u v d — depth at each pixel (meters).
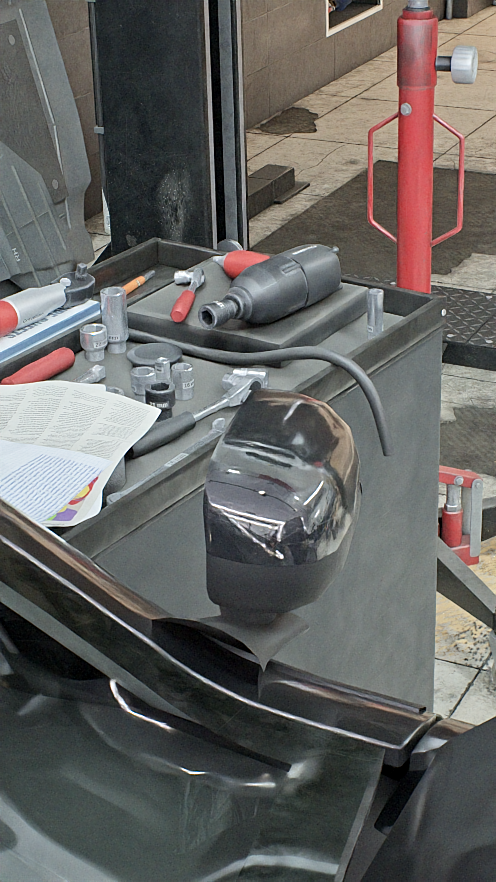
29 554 1.245
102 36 4.430
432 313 2.124
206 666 1.252
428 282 2.981
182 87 4.384
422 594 2.296
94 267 2.282
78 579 1.257
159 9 4.323
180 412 1.933
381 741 1.189
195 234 4.547
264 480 1.250
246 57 6.152
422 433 2.185
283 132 6.225
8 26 4.758
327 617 2.082
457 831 0.949
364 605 2.158
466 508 3.200
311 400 1.388
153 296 2.174
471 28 7.692
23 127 4.788
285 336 2.040
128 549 1.694
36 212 4.752
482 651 3.062
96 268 2.280
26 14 4.841
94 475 1.715
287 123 6.335
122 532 1.673
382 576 2.182
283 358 1.993
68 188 4.966
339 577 2.084
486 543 3.418
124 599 1.275
